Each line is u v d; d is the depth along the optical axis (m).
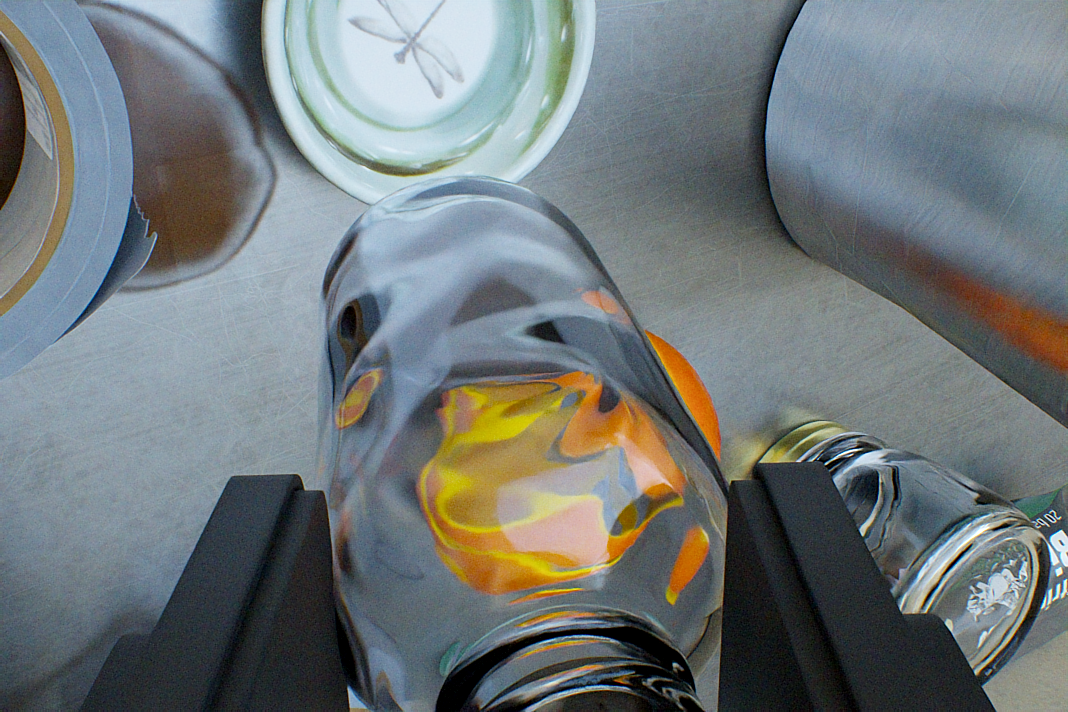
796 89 0.367
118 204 0.240
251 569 0.075
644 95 0.358
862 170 0.340
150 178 0.286
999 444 0.541
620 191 0.367
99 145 0.234
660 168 0.372
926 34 0.325
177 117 0.284
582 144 0.352
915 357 0.482
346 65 0.294
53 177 0.236
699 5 0.356
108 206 0.239
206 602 0.072
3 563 0.304
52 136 0.231
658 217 0.379
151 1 0.272
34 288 0.238
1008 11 0.304
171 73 0.279
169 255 0.296
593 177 0.359
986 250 0.295
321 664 0.087
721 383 0.425
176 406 0.314
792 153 0.370
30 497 0.301
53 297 0.240
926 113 0.318
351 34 0.292
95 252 0.241
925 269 0.316
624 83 0.352
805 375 0.448
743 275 0.410
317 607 0.086
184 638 0.069
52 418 0.297
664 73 0.358
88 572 0.318
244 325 0.315
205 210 0.297
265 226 0.308
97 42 0.226
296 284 0.319
